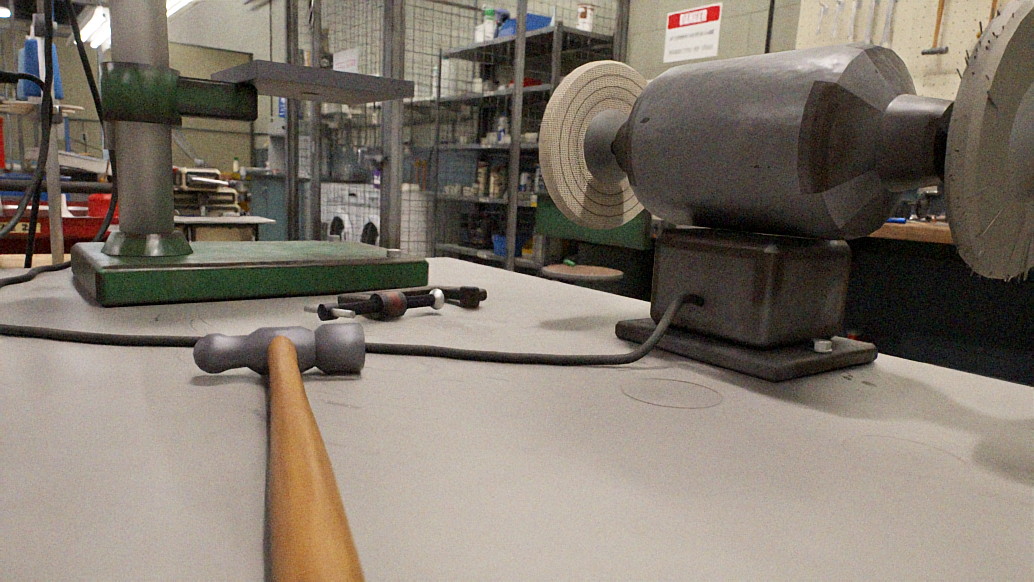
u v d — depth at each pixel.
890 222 2.351
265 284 0.660
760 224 0.499
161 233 0.670
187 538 0.235
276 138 8.004
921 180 0.430
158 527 0.242
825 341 0.497
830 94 0.429
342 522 0.198
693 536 0.253
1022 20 0.356
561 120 0.613
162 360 0.444
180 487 0.272
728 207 0.503
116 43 0.638
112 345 0.474
